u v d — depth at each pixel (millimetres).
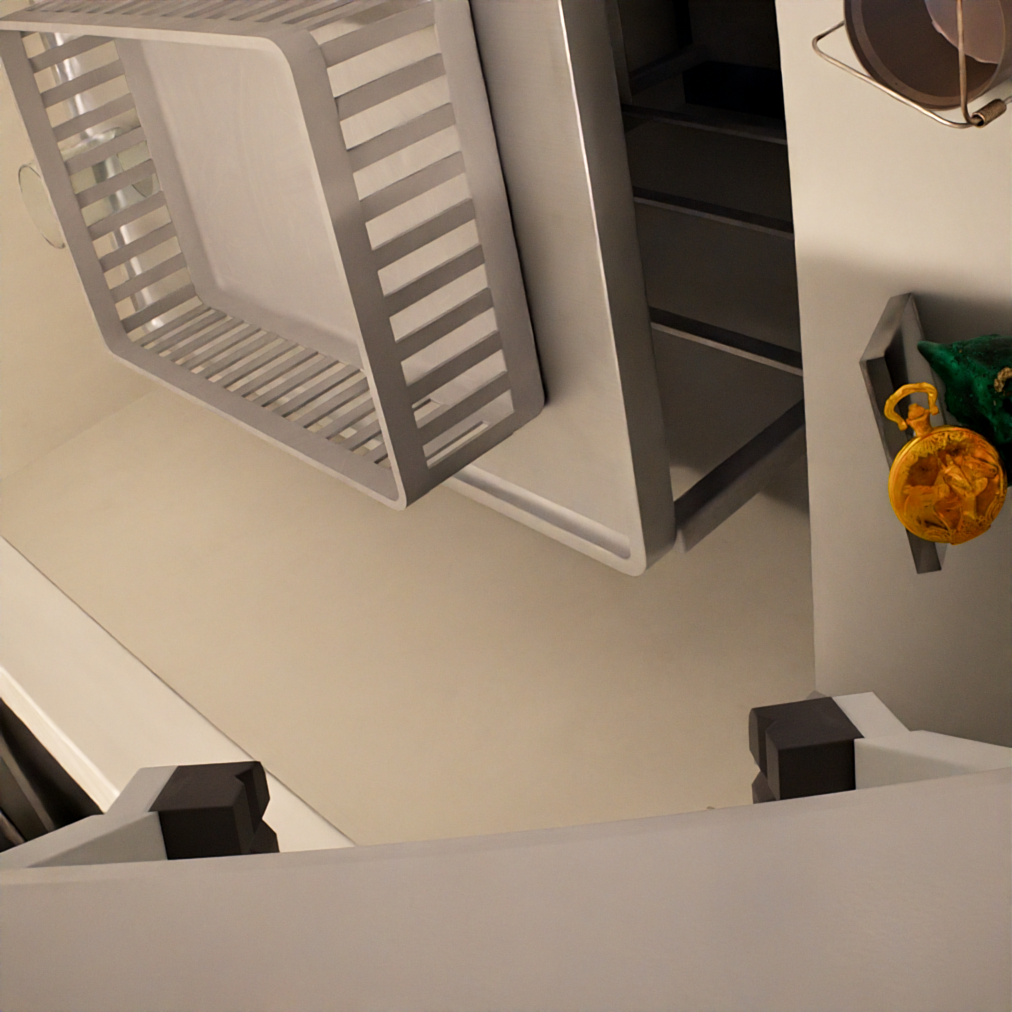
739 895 80
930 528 461
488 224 638
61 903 87
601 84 560
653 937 76
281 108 753
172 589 944
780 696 749
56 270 1097
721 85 1643
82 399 1162
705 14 1441
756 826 89
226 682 847
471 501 968
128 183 865
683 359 1083
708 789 701
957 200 482
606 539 742
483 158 620
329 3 564
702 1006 68
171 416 1164
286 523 988
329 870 90
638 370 648
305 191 785
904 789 93
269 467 1059
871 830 86
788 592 822
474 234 679
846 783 129
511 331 676
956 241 493
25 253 1070
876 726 130
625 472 679
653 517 701
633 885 83
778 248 1225
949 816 86
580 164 573
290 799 182
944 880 78
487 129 615
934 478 453
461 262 634
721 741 729
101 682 211
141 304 1083
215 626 898
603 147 575
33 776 287
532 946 76
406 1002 71
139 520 1030
